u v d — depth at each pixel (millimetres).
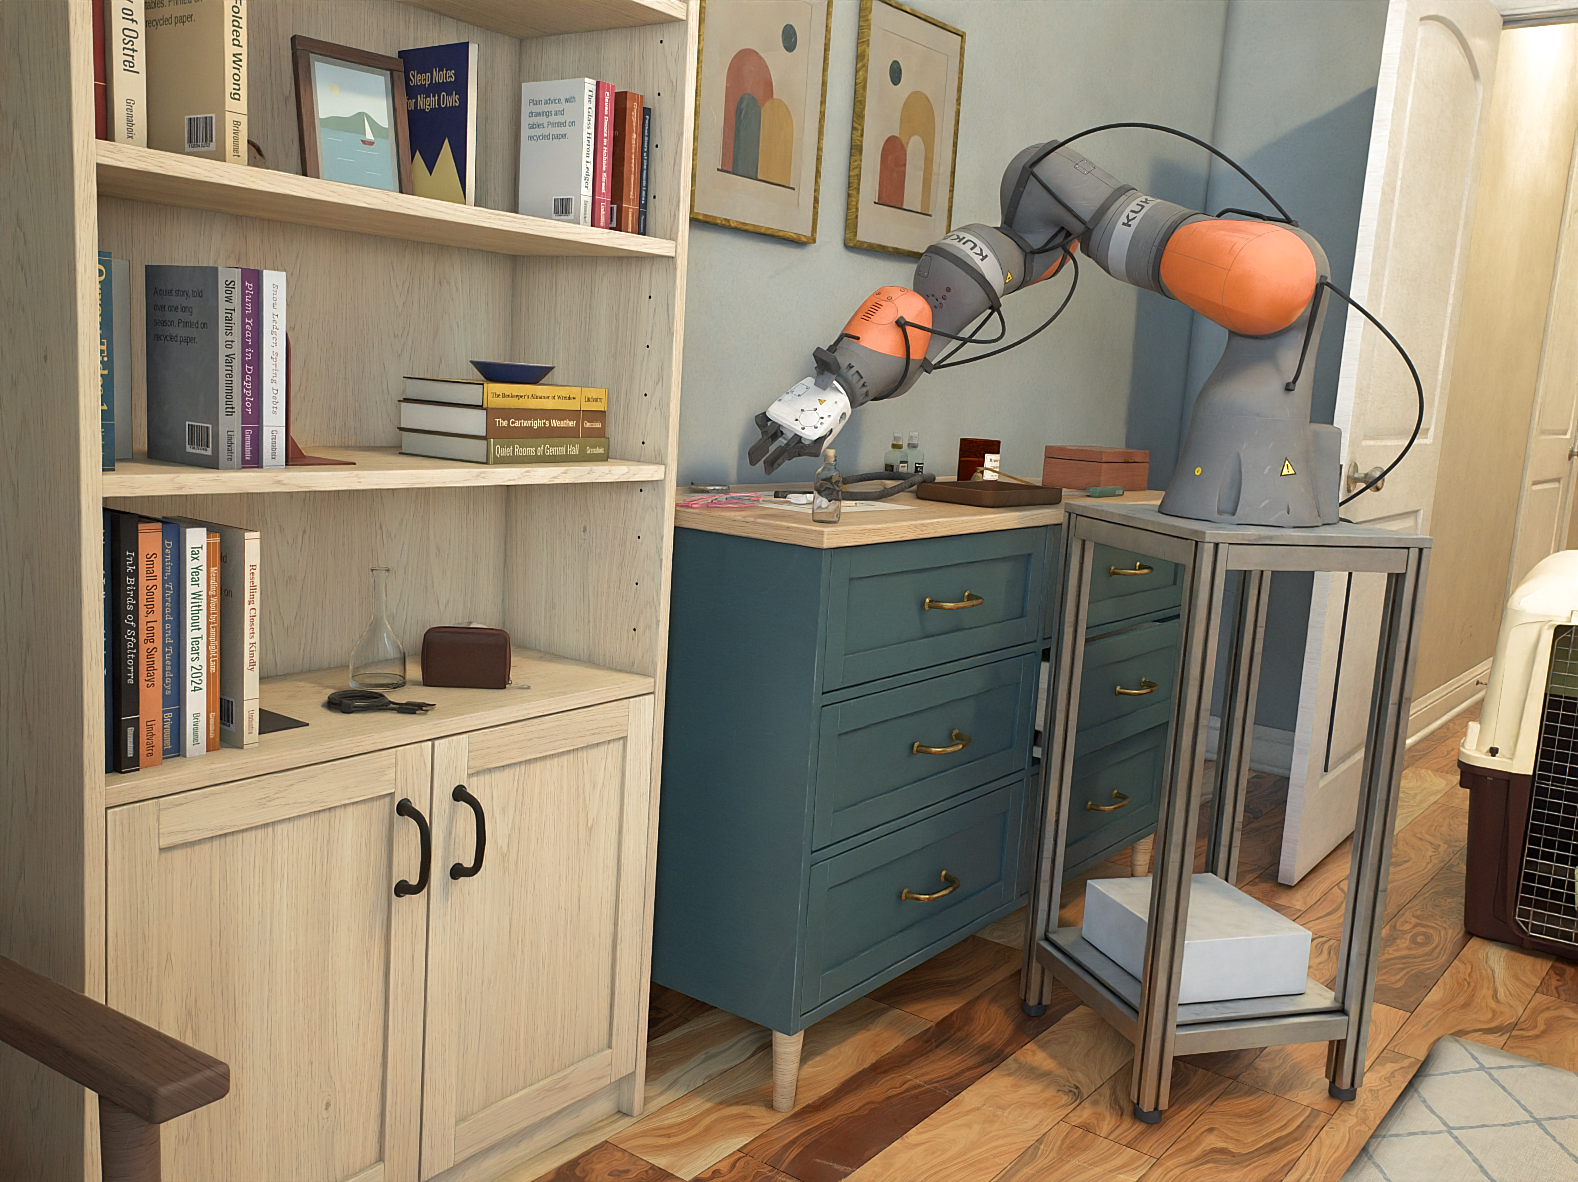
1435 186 3339
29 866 1391
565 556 2027
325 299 1800
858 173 2715
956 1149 2015
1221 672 4250
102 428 1320
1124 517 2174
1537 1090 2314
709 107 2359
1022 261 2339
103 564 1347
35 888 1388
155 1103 929
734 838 2063
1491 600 5485
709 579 2049
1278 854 3421
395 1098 1676
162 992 1422
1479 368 4736
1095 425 3775
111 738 1378
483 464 1708
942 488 2430
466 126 1756
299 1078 1571
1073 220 2293
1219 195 4133
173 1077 947
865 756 2105
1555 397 5947
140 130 1318
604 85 1764
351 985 1610
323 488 1480
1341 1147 2097
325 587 1860
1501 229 4685
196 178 1325
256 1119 1534
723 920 2089
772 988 2045
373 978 1633
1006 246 2306
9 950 1429
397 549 1944
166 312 1448
